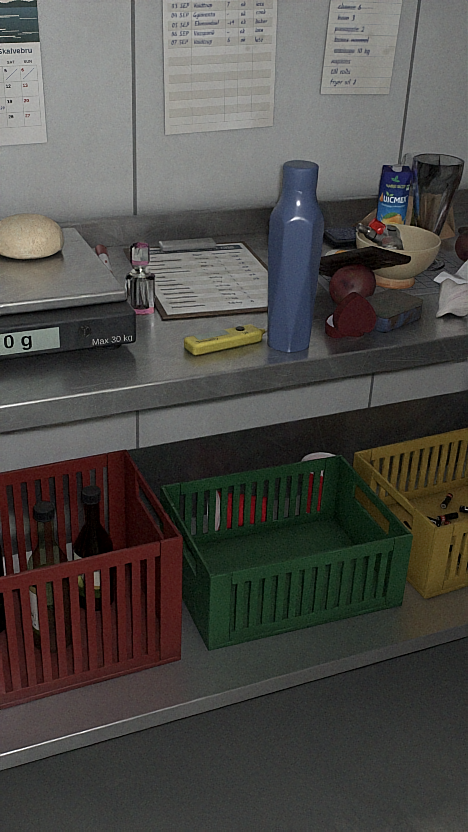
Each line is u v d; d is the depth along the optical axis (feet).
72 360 4.259
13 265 4.523
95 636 5.173
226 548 6.417
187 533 5.685
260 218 5.916
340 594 5.776
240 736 6.055
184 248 5.550
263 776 5.788
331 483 6.614
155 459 6.552
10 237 4.532
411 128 6.129
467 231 5.485
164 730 6.073
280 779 5.774
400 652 5.775
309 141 5.889
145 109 5.394
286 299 4.285
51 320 4.142
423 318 4.843
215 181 5.767
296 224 4.116
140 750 5.925
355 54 5.728
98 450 6.340
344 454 7.219
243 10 5.340
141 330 4.575
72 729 5.045
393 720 6.222
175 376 4.160
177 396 4.181
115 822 5.464
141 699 5.250
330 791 5.711
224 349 4.416
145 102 5.376
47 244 4.573
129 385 4.071
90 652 5.213
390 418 7.231
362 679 6.537
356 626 5.843
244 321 4.720
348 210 6.138
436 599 6.098
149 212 5.694
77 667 5.225
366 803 5.646
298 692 6.407
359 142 6.028
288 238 4.146
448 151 6.321
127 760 5.854
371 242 5.312
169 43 5.265
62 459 6.263
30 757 4.967
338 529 6.660
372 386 7.015
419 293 5.121
